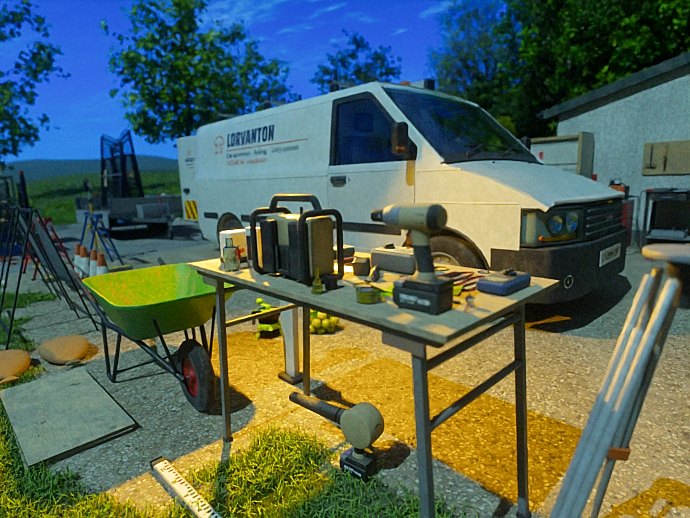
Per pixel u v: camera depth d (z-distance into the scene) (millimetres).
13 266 6242
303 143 4237
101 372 2549
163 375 2484
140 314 1878
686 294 769
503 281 1085
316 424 1935
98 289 2419
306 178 4203
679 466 1589
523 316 1278
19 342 3088
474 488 1507
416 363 927
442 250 3197
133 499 1502
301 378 2344
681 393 2113
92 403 2112
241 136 5099
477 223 2948
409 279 978
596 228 3018
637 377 748
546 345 2761
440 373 2407
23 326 3459
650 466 1594
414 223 947
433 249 3253
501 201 2810
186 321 2169
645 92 6037
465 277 1298
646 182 6182
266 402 2140
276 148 4578
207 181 5756
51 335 3225
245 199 5099
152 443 1827
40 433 1864
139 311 1851
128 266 5717
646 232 6270
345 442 1795
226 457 1719
